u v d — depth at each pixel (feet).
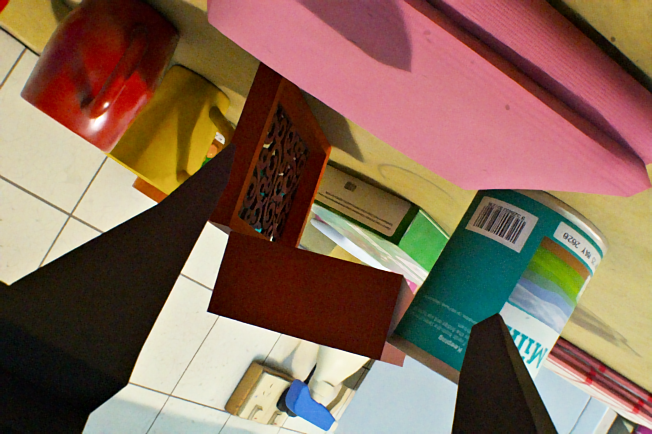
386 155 1.610
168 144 1.941
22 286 0.347
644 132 0.648
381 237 1.947
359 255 2.914
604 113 0.643
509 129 0.676
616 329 1.880
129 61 1.416
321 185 2.109
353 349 1.268
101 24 1.498
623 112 0.640
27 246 2.429
